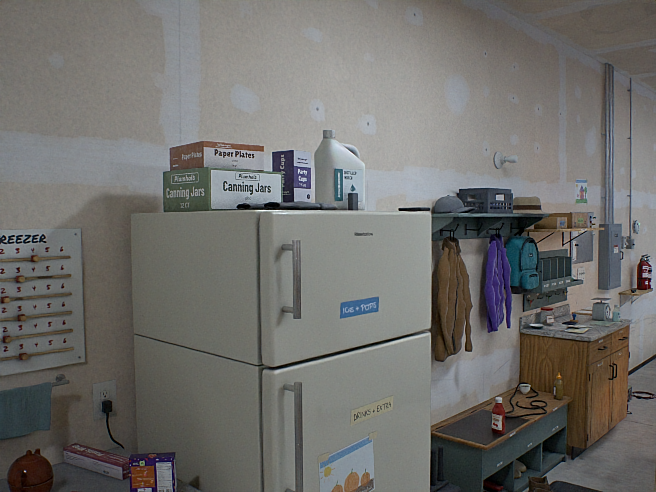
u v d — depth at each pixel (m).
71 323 2.004
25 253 1.889
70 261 1.996
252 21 2.545
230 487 1.768
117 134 2.119
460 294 3.600
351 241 1.828
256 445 1.674
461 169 3.787
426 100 3.491
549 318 4.525
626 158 6.153
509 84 4.230
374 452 1.938
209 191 1.888
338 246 1.786
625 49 5.089
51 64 1.940
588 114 5.345
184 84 2.313
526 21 4.387
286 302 1.641
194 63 2.343
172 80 2.274
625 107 6.104
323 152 2.146
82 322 2.032
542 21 4.383
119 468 1.857
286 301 1.641
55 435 1.983
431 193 3.551
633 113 6.302
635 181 6.392
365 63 3.087
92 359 2.074
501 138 4.160
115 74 2.105
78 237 2.014
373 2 3.122
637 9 4.084
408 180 3.382
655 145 6.935
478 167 3.940
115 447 2.129
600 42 4.895
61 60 1.964
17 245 1.870
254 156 2.027
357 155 2.252
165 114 2.257
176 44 2.281
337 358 1.798
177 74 2.289
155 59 2.218
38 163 1.922
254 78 2.563
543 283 4.372
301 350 1.687
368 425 1.912
